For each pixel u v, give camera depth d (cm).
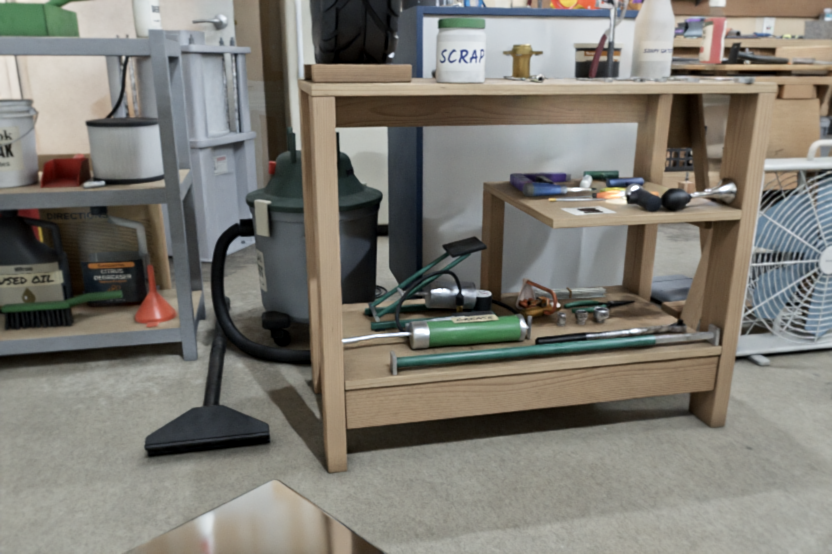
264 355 190.8
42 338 181.5
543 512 127.7
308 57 294.8
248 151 307.0
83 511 127.7
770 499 131.7
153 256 220.1
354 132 308.2
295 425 158.1
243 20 352.6
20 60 314.9
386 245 313.4
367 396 136.8
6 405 166.9
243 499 100.0
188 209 211.2
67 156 210.5
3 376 182.3
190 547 90.1
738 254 145.0
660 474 139.6
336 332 130.8
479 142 188.3
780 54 245.5
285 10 288.4
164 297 212.6
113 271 200.7
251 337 208.5
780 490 134.5
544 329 160.5
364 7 120.7
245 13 351.8
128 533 121.8
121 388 175.7
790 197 182.2
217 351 184.5
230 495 132.5
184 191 188.1
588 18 184.7
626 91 129.0
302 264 192.5
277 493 101.4
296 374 183.9
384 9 121.2
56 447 148.8
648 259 182.1
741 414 163.5
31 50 161.6
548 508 128.9
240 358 193.7
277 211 187.5
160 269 222.5
